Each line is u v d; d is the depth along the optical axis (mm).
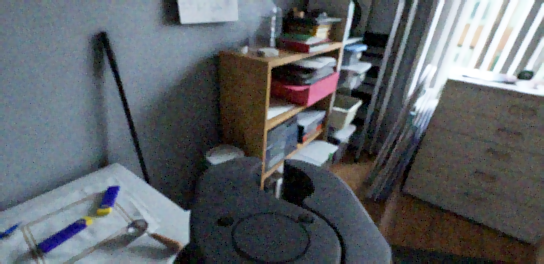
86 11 719
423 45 1919
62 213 693
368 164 2290
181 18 921
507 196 1561
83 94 779
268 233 79
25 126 690
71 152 804
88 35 741
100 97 821
